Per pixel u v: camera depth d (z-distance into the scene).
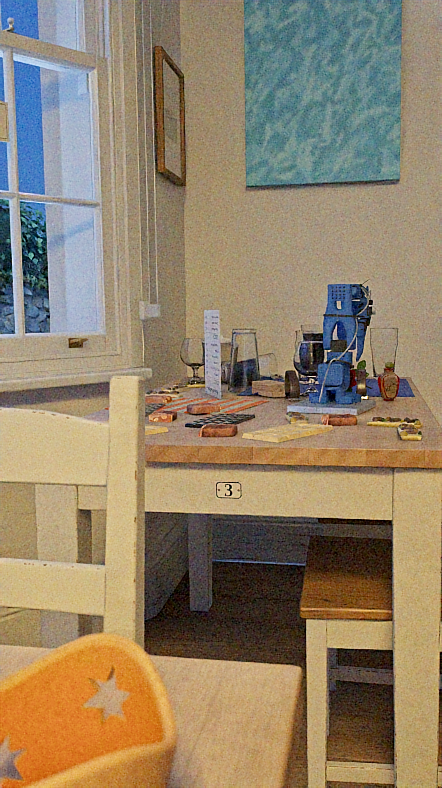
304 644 2.193
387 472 1.181
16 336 2.049
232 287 2.828
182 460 1.214
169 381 2.634
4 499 2.027
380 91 2.615
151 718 0.298
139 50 2.266
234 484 1.226
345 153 2.659
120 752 0.236
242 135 2.761
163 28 2.531
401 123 2.657
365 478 1.188
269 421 1.446
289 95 2.671
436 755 1.209
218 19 2.731
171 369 2.660
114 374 2.170
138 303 2.297
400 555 1.184
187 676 0.448
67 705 0.320
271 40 2.662
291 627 2.311
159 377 2.505
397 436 1.259
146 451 1.223
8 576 0.768
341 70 2.631
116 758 0.233
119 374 2.182
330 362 1.557
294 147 2.688
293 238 2.768
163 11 2.530
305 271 2.773
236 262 2.815
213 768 0.358
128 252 2.247
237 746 0.376
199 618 2.389
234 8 2.717
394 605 1.196
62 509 1.280
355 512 1.197
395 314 2.732
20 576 0.765
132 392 0.734
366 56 2.611
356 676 1.698
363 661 2.082
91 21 2.200
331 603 1.317
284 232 2.771
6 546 2.041
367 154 2.646
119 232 2.233
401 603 1.192
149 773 0.247
